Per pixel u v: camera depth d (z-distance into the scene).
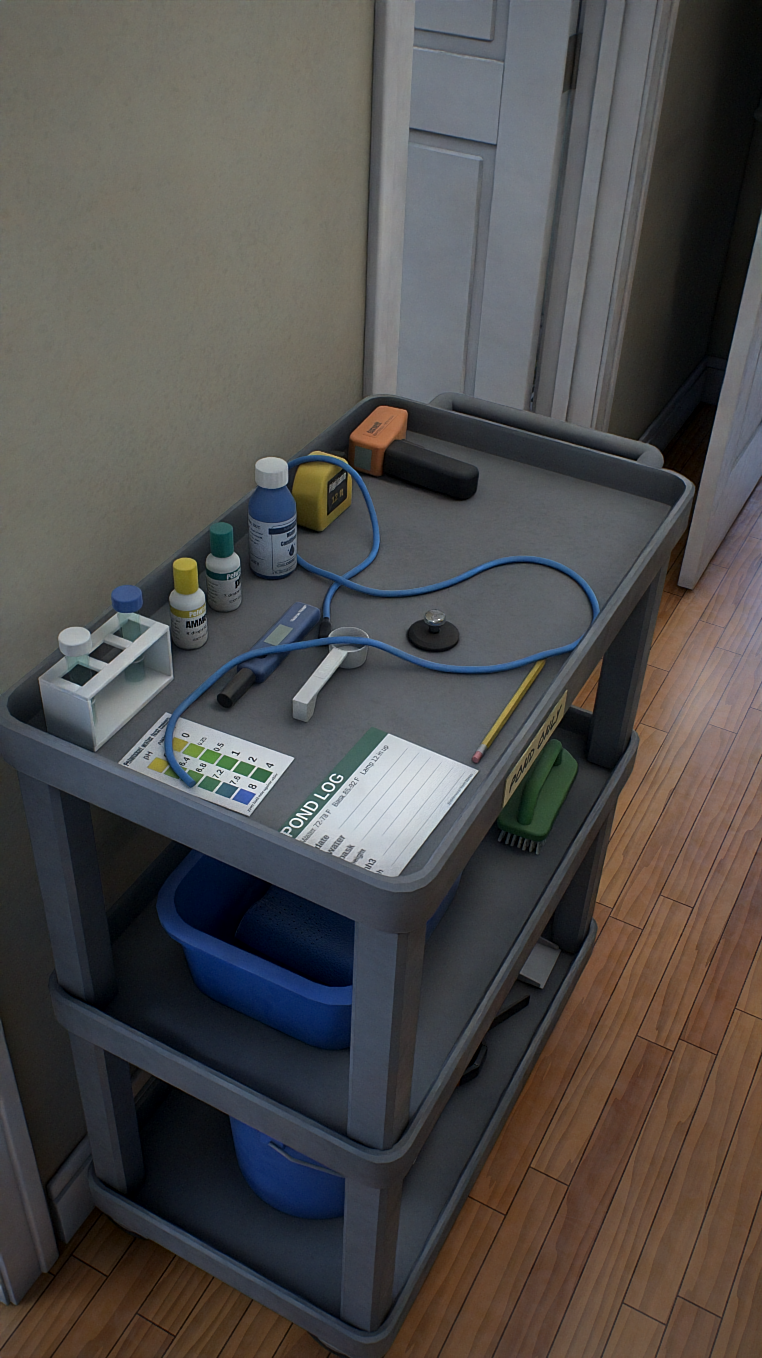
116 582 1.243
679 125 2.472
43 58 0.933
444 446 1.469
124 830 1.419
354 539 1.310
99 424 1.136
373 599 1.229
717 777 2.312
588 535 1.330
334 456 1.308
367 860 0.963
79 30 0.956
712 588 2.781
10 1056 1.358
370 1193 1.182
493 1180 1.689
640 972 1.964
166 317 1.174
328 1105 1.203
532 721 1.039
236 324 1.284
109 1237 1.612
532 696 1.122
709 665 2.568
